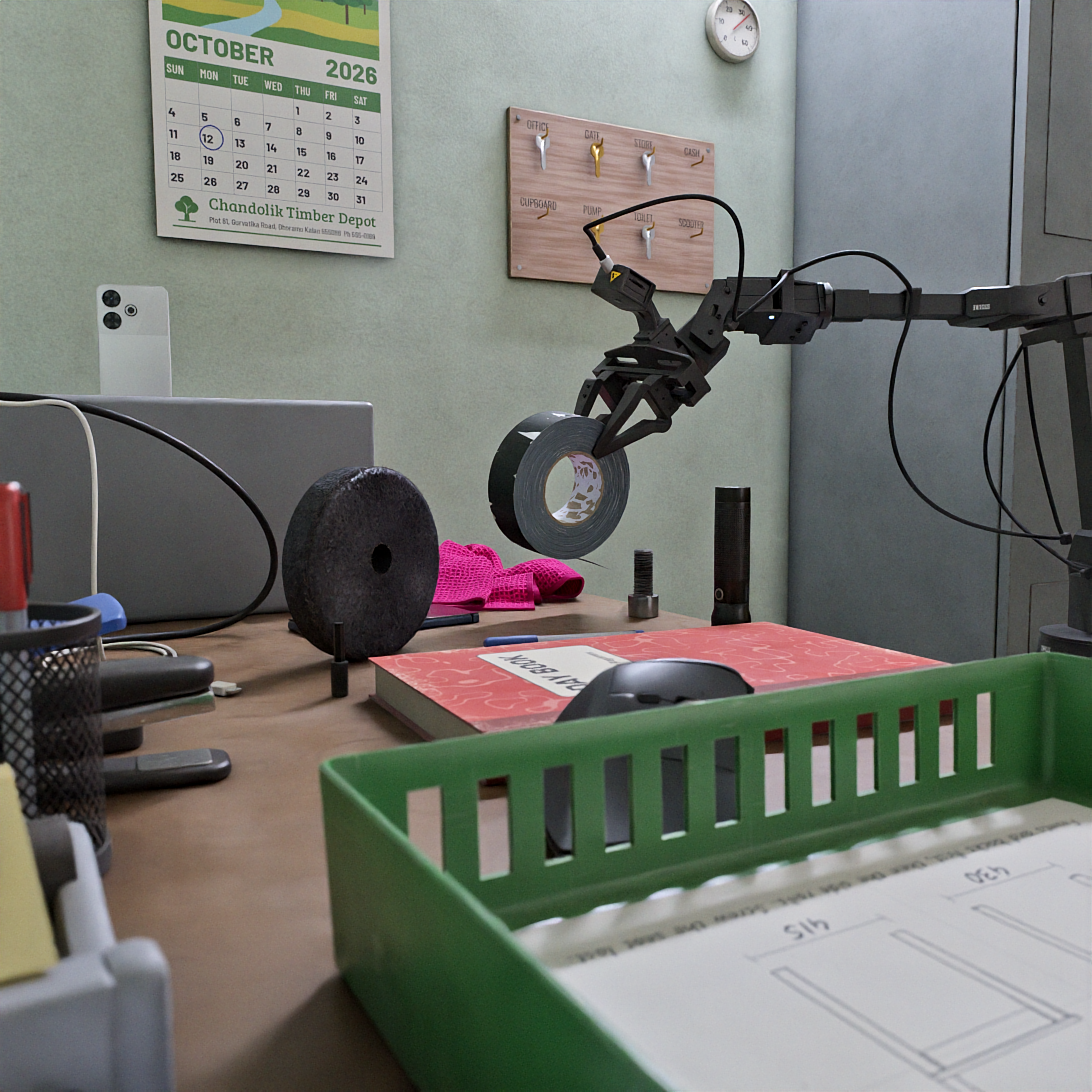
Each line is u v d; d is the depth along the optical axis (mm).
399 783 316
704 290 1777
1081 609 1069
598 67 1656
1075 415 1043
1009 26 1465
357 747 545
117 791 469
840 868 369
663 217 1724
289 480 1012
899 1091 239
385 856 250
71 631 356
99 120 1312
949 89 1560
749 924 325
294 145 1418
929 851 384
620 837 384
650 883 359
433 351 1557
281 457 1006
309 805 455
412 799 462
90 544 929
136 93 1331
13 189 1272
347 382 1496
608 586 1742
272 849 404
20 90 1267
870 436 1733
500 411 1619
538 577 1095
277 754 533
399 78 1498
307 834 419
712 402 1819
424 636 884
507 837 415
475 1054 209
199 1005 289
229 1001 291
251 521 997
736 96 1793
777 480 1905
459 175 1555
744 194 1817
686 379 928
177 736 569
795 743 393
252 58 1382
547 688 568
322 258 1464
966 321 1013
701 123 1761
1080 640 1014
